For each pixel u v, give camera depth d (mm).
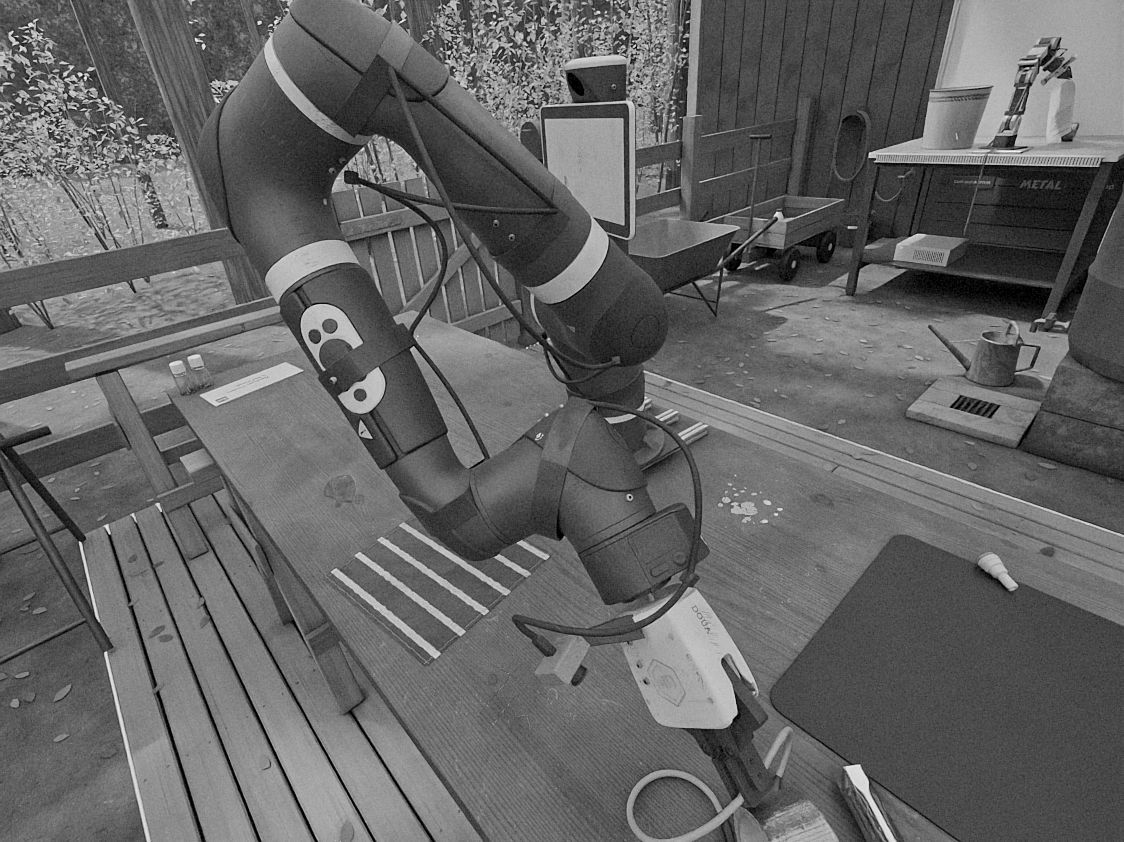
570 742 599
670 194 4151
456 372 1440
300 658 1647
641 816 533
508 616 751
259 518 980
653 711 501
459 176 506
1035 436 2156
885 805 524
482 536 519
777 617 714
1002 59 3444
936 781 535
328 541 912
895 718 590
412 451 522
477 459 1084
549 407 1240
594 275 606
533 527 516
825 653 662
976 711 589
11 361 4034
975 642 658
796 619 709
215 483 2059
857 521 852
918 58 4265
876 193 4748
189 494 2014
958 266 3471
